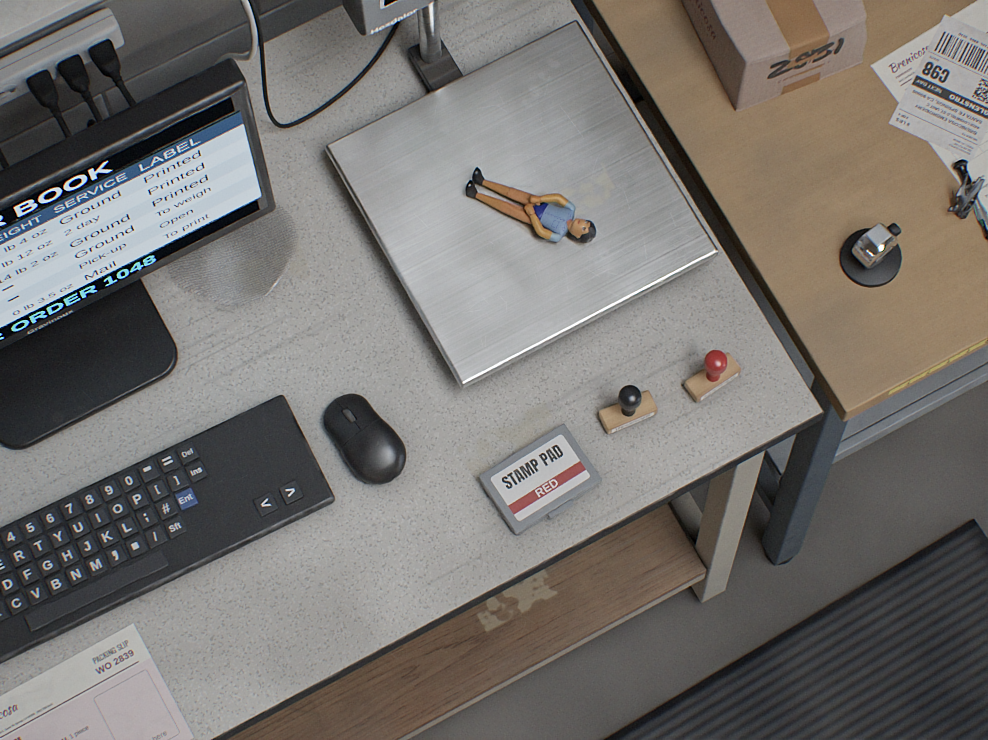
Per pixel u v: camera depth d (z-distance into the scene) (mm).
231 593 2815
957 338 2901
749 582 3738
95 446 2869
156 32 3038
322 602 2811
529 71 2949
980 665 3687
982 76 3001
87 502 2828
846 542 3756
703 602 3729
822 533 3760
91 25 2905
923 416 3816
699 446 2863
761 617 3722
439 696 3486
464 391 2886
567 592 3530
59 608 2791
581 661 3703
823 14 2899
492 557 2825
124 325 2901
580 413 2877
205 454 2848
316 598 2812
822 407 3079
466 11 3035
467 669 3498
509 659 3501
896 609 3714
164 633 2801
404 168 2912
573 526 2835
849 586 3735
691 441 2865
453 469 2857
